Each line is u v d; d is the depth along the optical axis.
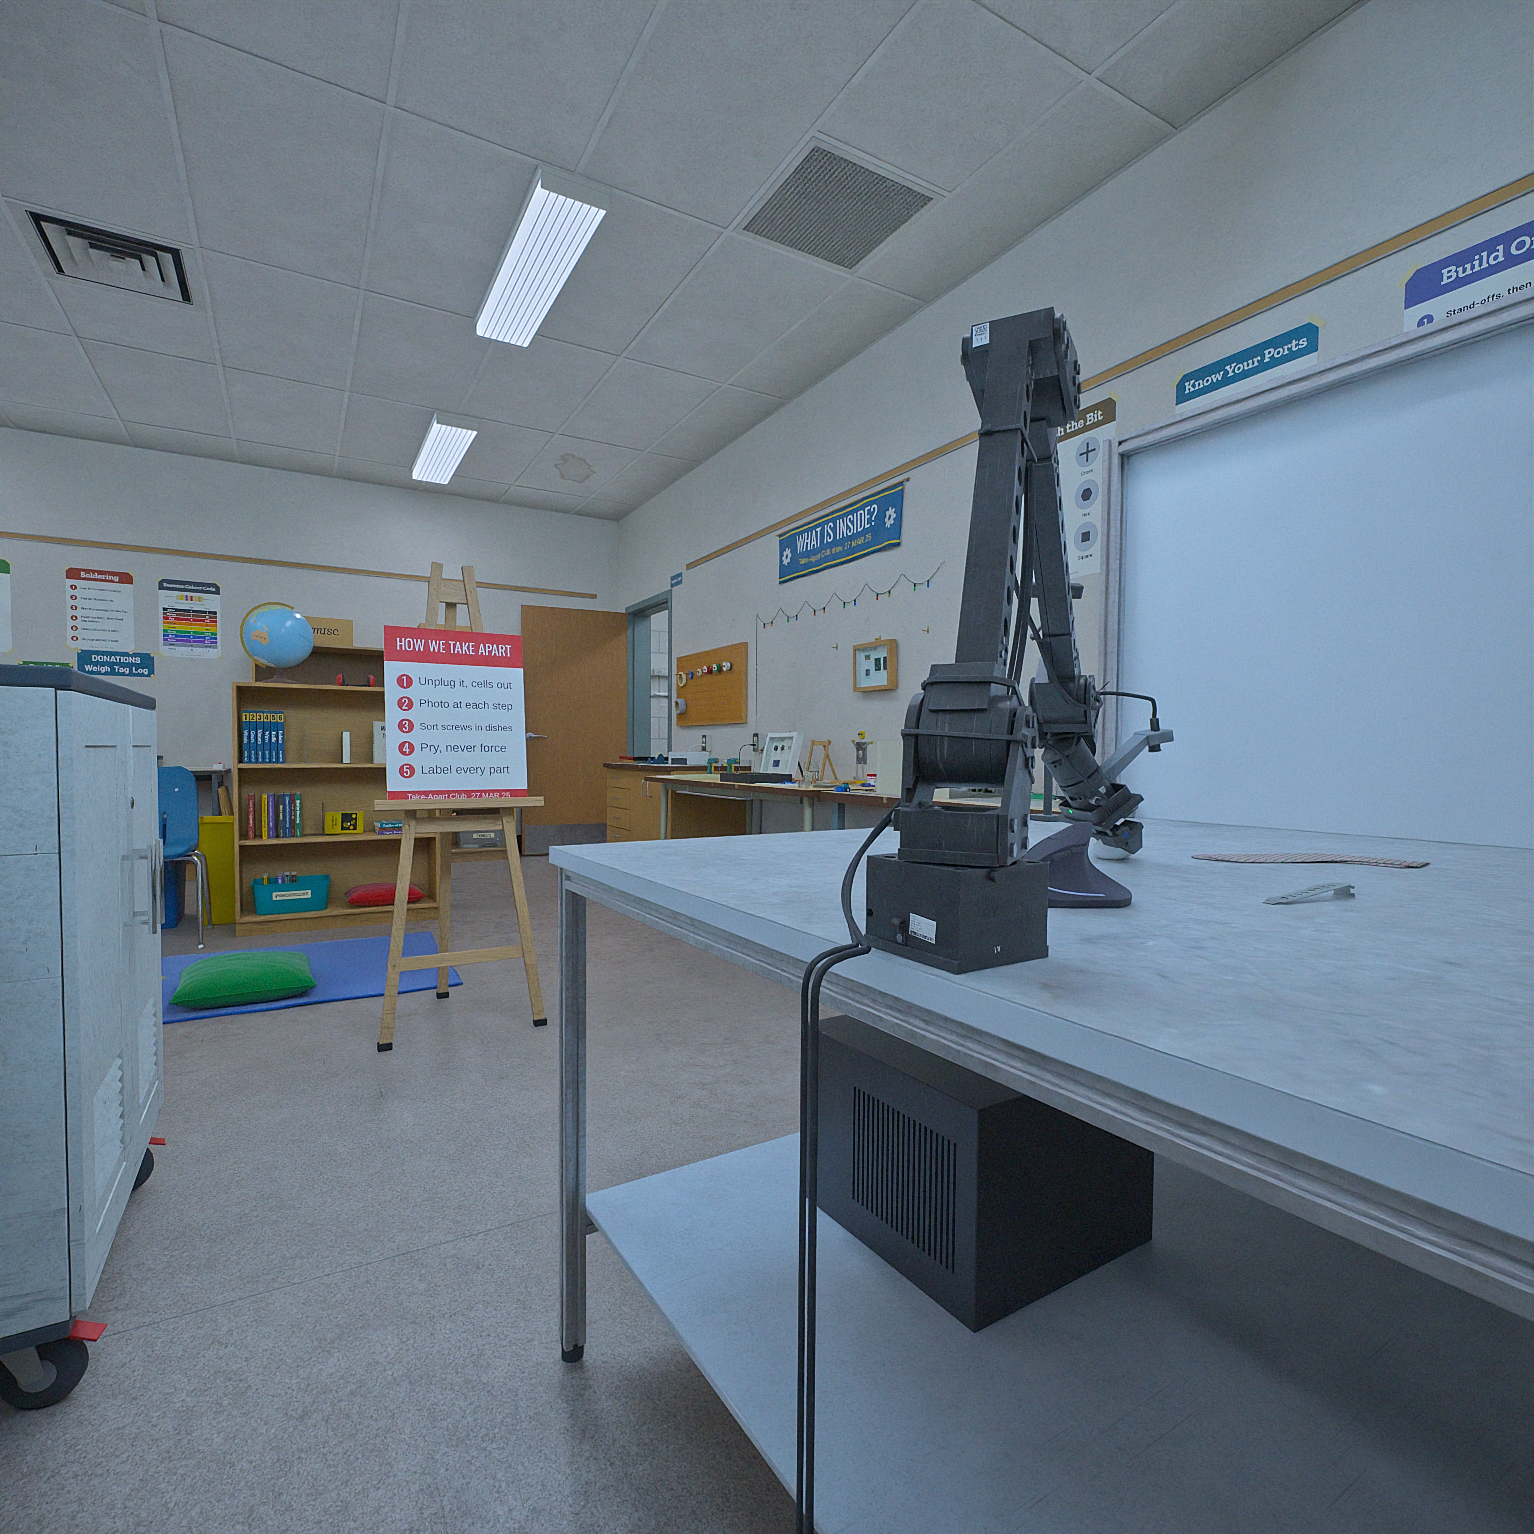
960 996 0.505
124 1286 1.364
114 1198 1.256
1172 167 2.731
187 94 2.587
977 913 0.533
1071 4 2.252
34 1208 1.054
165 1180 1.697
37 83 2.546
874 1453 0.785
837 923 0.679
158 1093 1.665
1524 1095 0.345
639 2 2.257
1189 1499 0.739
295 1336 1.251
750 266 3.481
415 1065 2.322
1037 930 0.565
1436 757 1.364
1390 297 2.196
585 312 3.861
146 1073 1.573
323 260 3.463
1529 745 1.265
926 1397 0.853
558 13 2.290
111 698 1.293
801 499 4.736
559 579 7.142
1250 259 2.513
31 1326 1.056
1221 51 2.398
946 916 0.534
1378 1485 0.755
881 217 3.161
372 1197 1.639
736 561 5.436
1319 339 2.348
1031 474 0.681
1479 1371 0.895
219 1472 1.016
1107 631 1.848
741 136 2.744
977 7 2.257
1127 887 0.873
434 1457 1.040
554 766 6.904
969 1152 0.948
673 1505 0.976
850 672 4.340
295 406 4.953
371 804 4.377
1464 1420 0.829
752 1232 1.143
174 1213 1.578
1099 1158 1.061
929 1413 0.833
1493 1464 0.778
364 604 6.388
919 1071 1.048
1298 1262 1.085
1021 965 0.550
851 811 4.347
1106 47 2.389
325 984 3.088
